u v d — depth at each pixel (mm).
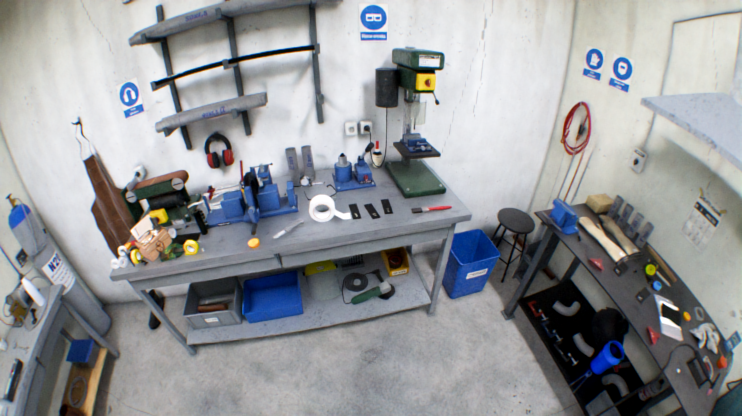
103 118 1012
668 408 840
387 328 1823
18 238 805
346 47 1229
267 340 1740
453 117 1628
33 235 911
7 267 723
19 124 678
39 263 987
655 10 595
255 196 1290
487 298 1978
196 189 1506
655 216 1081
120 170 1243
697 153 699
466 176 1958
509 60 1420
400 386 1503
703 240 737
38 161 905
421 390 1476
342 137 1561
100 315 1564
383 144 1652
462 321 1838
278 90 1292
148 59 940
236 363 1590
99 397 1173
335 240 1185
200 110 1071
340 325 1846
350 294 1855
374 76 1366
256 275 1986
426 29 1234
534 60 1435
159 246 1077
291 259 1246
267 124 1395
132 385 1328
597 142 1444
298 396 1450
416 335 1773
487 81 1500
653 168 1038
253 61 1154
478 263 1753
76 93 835
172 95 1098
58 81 721
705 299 715
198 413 1288
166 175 1225
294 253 1197
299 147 1534
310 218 1276
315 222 1251
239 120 1333
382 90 1266
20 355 569
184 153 1343
